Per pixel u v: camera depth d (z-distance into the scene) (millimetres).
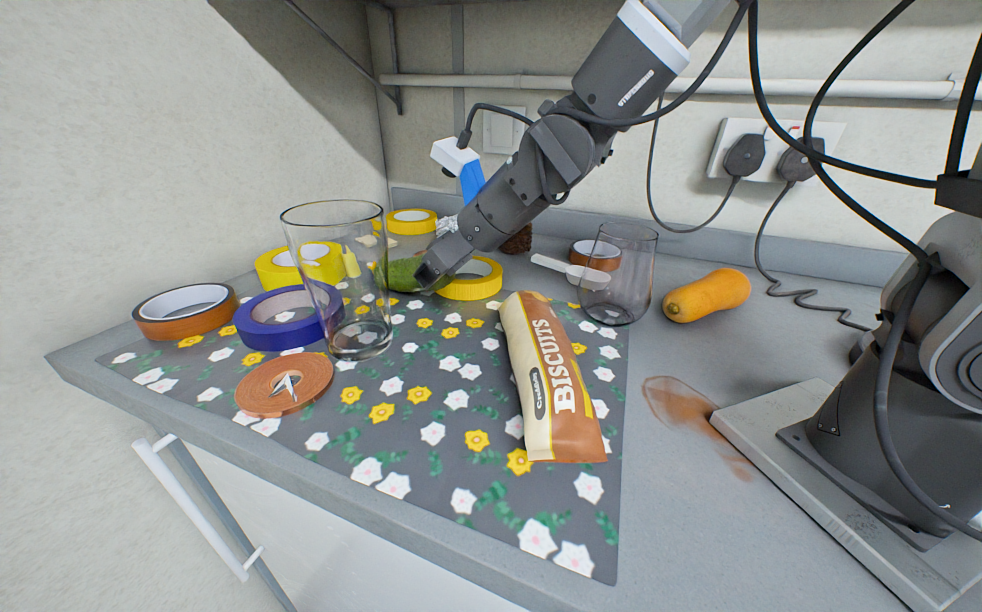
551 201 279
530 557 208
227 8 451
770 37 484
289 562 544
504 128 653
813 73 485
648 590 196
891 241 540
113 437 431
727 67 514
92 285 385
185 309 431
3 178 316
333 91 630
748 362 379
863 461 231
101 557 445
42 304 354
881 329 240
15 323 340
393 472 251
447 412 302
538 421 244
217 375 331
